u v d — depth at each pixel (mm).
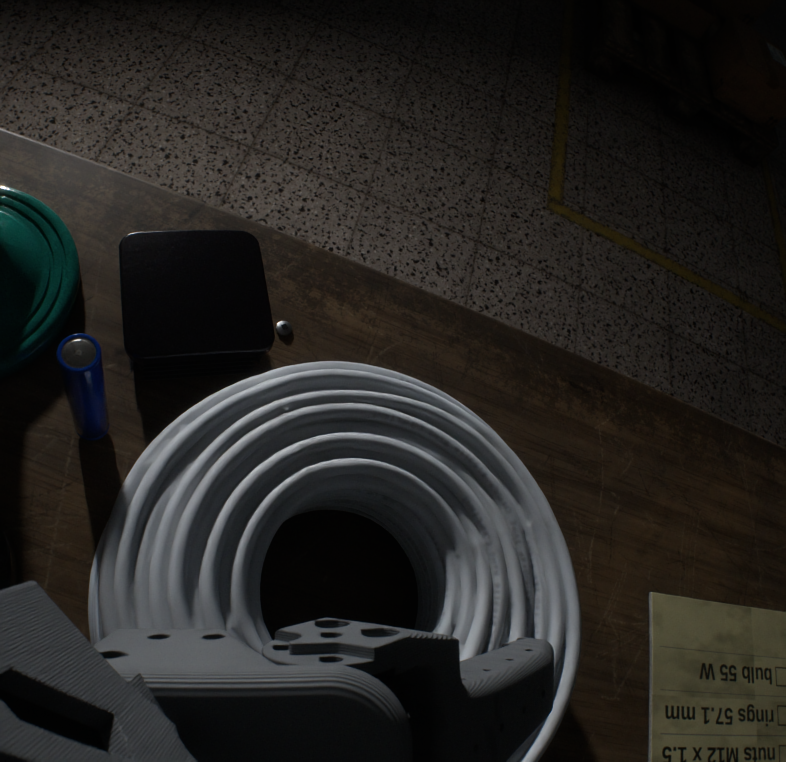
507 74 1962
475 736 101
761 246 2071
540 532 232
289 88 1610
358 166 1569
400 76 1777
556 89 2022
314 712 71
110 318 272
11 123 1295
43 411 246
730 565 330
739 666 302
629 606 298
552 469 316
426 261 1512
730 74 2049
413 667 91
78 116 1361
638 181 1956
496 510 231
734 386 1714
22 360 245
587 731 265
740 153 2256
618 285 1710
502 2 2165
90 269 278
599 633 287
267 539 203
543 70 2047
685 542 325
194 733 70
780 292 1997
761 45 2108
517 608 217
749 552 338
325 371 232
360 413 228
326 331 305
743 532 343
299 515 265
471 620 214
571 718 266
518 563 224
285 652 87
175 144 1416
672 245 1876
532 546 231
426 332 324
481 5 2105
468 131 1768
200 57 1558
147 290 249
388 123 1673
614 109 2096
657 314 1718
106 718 59
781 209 2242
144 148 1383
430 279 1494
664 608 302
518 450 314
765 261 2041
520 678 117
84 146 1333
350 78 1703
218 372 274
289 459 213
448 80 1843
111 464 247
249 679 72
